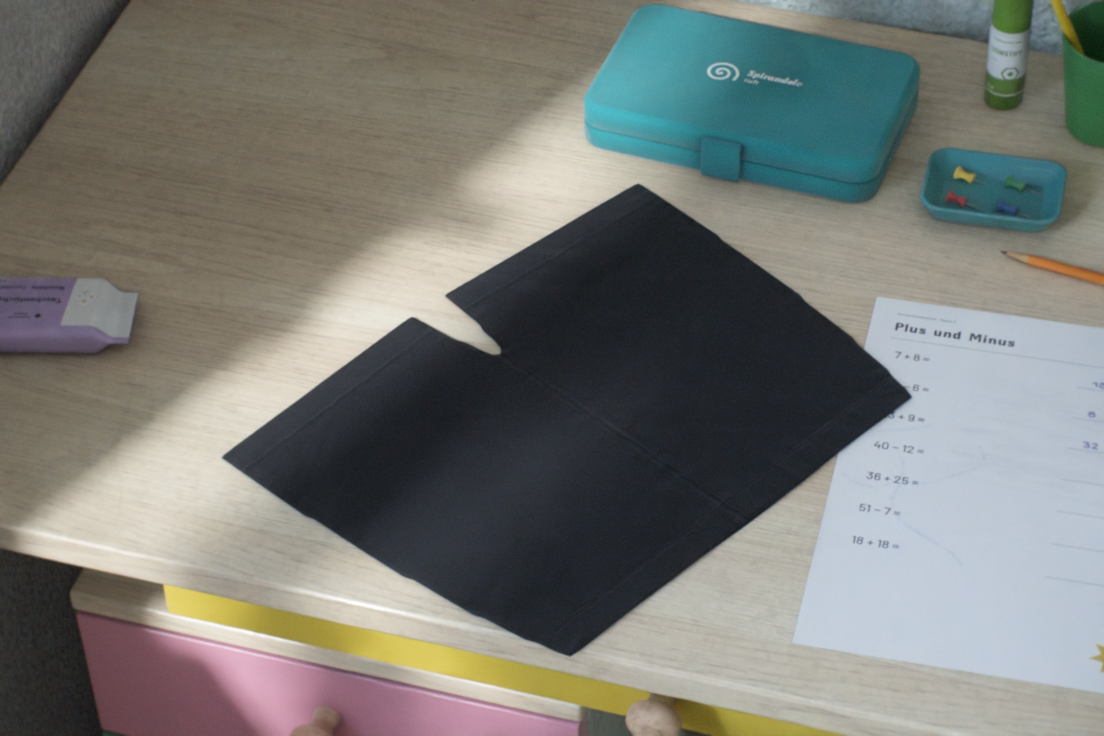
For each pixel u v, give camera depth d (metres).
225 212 1.922
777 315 1.837
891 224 1.900
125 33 2.062
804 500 1.726
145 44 2.053
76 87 2.020
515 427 1.771
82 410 1.792
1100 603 1.663
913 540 1.701
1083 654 1.636
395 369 1.808
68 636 2.278
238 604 1.770
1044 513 1.714
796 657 1.639
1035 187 1.916
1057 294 1.849
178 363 1.820
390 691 1.856
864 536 1.704
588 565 1.689
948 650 1.640
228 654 1.881
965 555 1.691
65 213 1.925
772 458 1.747
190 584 1.709
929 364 1.805
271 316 1.849
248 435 1.774
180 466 1.756
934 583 1.676
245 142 1.973
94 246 1.901
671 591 1.676
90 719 2.361
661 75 1.956
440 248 1.892
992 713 1.608
